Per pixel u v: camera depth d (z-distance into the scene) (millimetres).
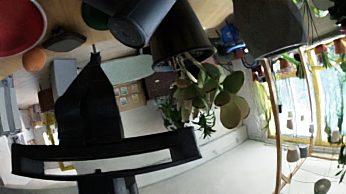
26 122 3437
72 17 202
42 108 2037
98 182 71
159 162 2431
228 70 2948
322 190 443
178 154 95
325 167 863
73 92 89
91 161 2169
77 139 75
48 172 3372
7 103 1001
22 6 97
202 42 227
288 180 970
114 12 125
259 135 2601
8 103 1019
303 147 1035
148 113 2531
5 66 202
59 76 1573
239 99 186
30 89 2124
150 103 2558
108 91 92
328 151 1009
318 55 1061
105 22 181
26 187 1581
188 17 231
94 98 83
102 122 84
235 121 169
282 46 150
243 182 1617
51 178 51
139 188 2227
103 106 82
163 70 328
